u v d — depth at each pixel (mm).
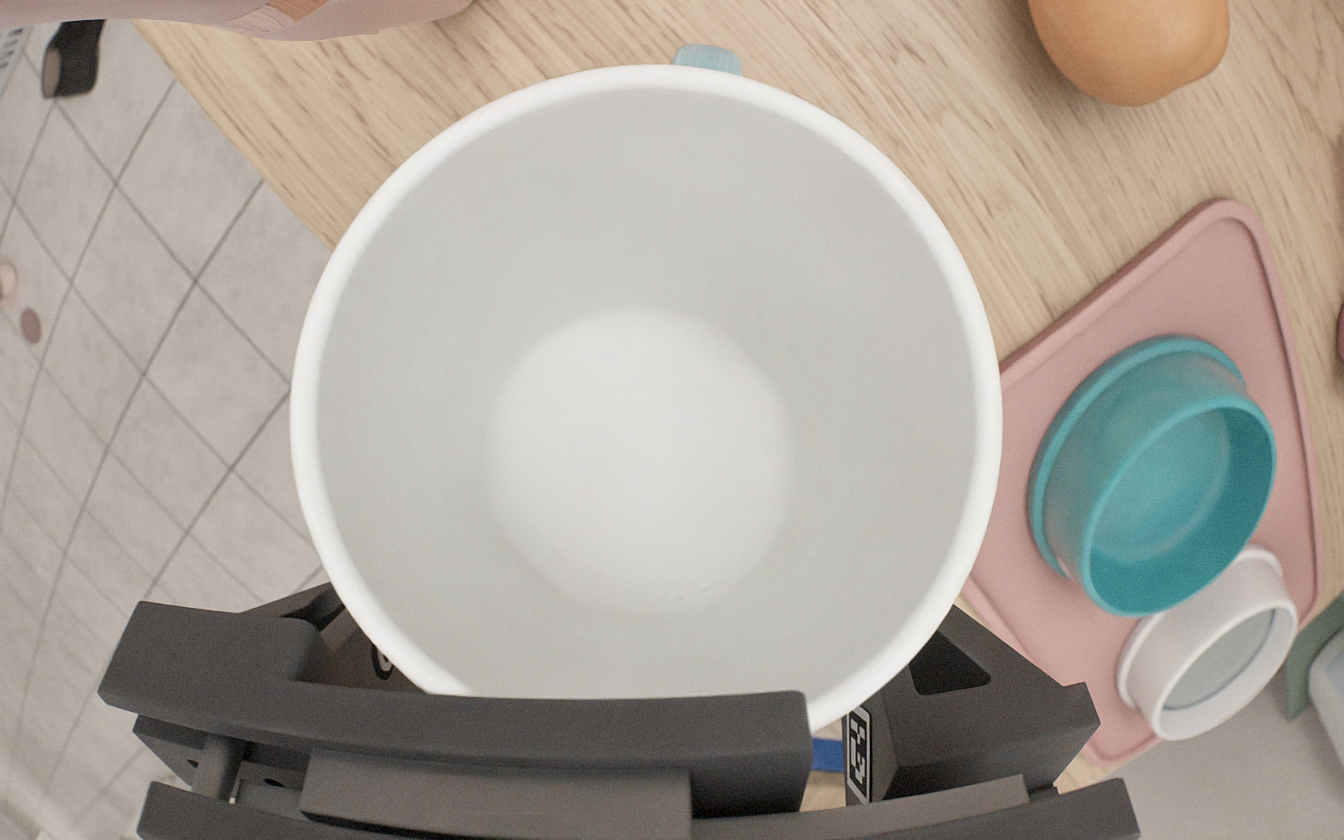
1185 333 240
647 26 204
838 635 88
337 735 63
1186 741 680
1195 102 200
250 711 64
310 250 1150
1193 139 207
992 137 215
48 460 1390
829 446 137
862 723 103
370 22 125
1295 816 469
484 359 139
